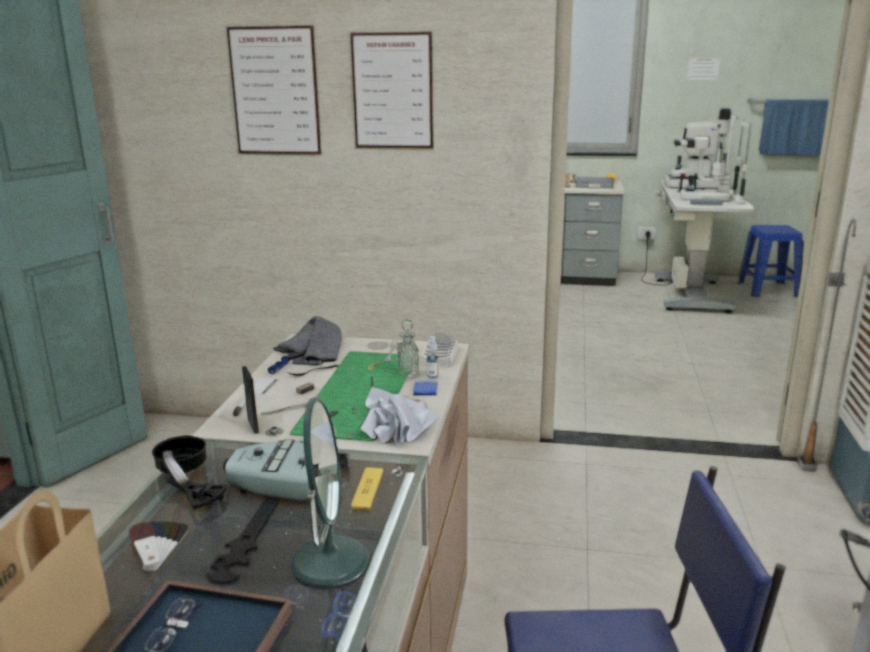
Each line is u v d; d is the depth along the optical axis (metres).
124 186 3.447
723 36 5.361
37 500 1.024
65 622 1.096
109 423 3.404
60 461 3.233
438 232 3.262
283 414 1.851
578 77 5.667
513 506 3.041
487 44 2.970
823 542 2.800
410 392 1.957
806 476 3.219
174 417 3.799
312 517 1.170
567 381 4.136
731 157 5.622
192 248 3.493
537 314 3.308
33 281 2.999
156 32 3.183
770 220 5.725
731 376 4.169
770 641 2.348
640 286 5.685
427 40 2.992
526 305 3.303
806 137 5.406
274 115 3.202
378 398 1.849
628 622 1.820
